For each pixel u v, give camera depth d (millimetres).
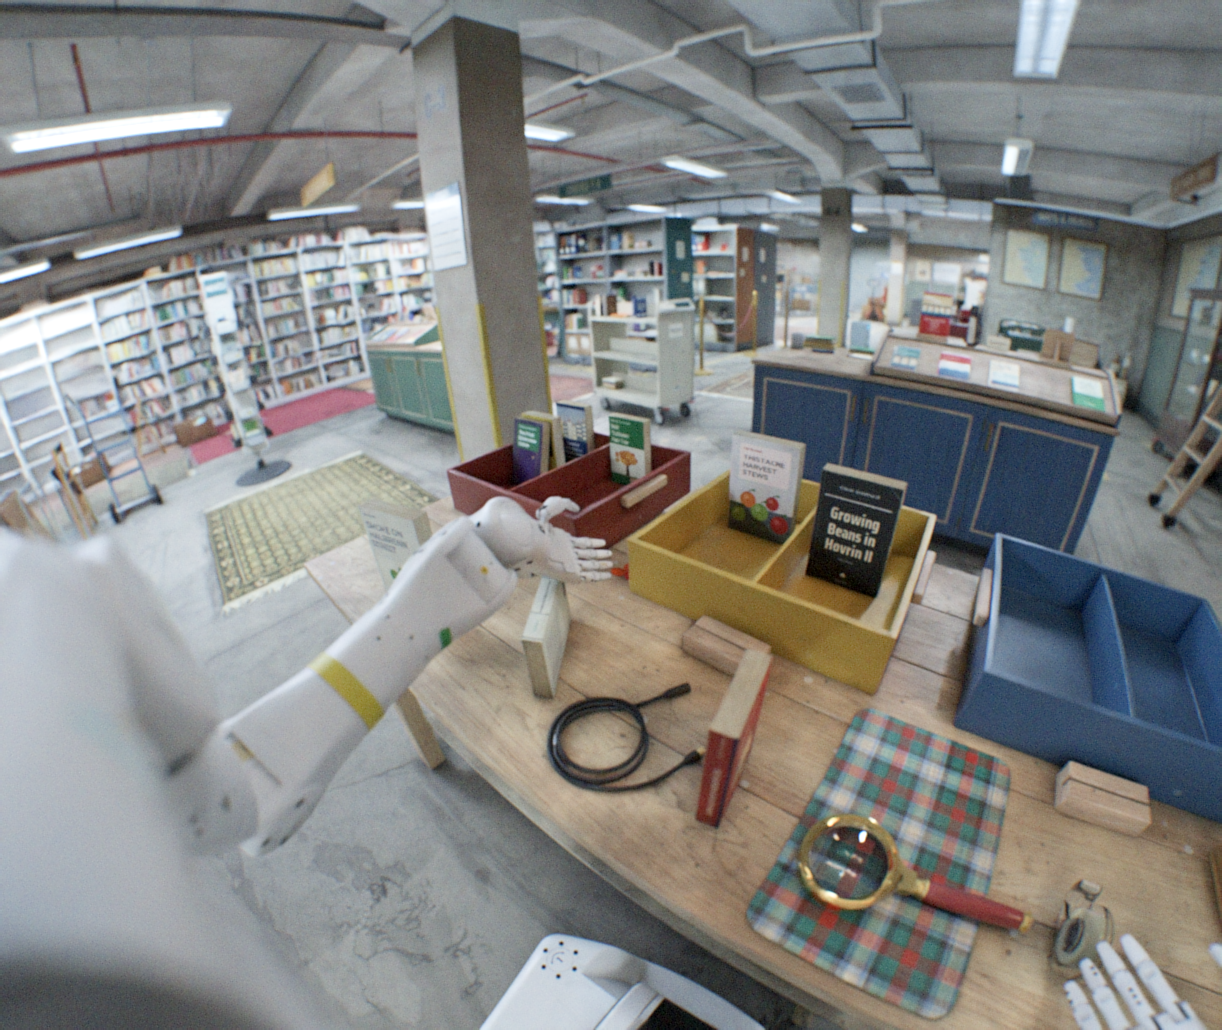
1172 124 2042
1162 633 530
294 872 955
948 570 820
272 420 5634
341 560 991
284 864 971
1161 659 497
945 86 2480
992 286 5468
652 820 470
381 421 4906
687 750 552
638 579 822
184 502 3341
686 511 912
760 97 3398
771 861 411
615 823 470
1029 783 415
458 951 826
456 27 1498
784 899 369
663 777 513
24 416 3777
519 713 619
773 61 3109
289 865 971
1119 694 407
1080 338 4428
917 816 420
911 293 13621
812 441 2424
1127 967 201
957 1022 224
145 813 52
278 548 2552
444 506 1203
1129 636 560
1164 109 1897
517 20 1677
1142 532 2037
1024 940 265
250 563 2409
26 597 64
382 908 905
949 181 6568
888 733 528
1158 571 1700
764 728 569
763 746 545
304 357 6707
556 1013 497
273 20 1384
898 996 259
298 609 2030
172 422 5527
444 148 1846
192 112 1734
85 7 793
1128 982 154
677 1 2237
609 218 11378
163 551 2584
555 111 4475
